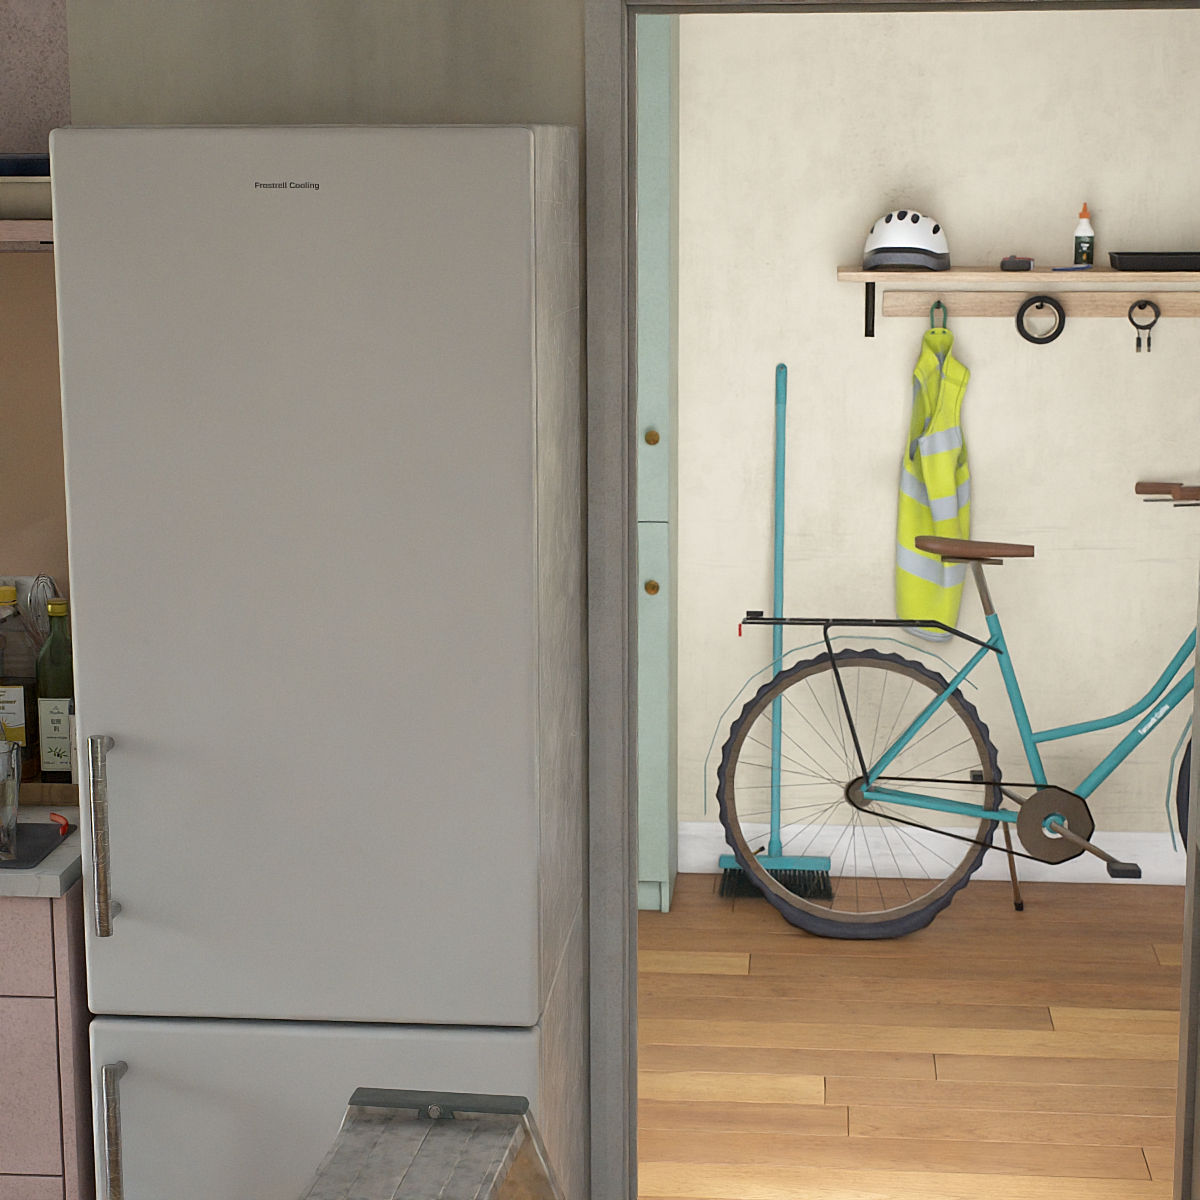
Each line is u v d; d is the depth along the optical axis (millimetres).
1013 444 5882
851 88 5760
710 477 5965
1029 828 5561
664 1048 4970
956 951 5551
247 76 3566
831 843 6097
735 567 6001
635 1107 3860
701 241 5859
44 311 3655
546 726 3188
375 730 3080
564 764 3420
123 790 3126
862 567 5972
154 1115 3207
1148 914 5810
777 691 5629
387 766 3088
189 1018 3203
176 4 3556
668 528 5646
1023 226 5783
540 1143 2739
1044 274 5545
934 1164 4412
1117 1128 4570
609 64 3504
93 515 3061
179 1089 3197
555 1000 3346
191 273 2992
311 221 2966
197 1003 3172
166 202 2978
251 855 3127
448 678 3059
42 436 3692
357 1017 3156
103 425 3038
